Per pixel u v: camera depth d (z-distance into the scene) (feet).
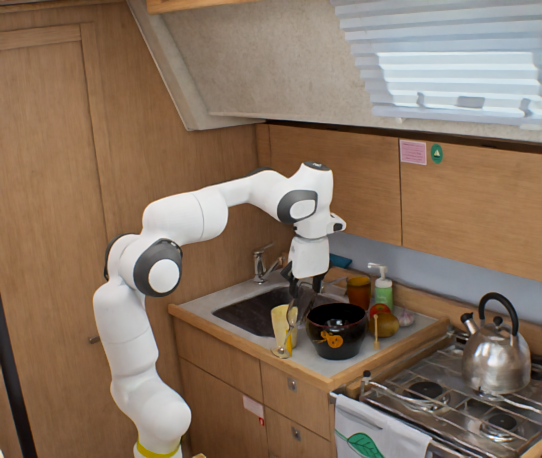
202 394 8.083
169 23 7.156
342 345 6.473
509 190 5.931
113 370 4.893
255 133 8.536
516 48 4.123
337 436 6.113
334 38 5.453
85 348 7.530
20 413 5.728
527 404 5.806
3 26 6.388
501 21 4.120
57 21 6.722
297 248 5.794
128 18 7.209
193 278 8.302
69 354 7.415
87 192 7.258
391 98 5.306
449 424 5.653
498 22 4.145
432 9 4.454
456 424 5.440
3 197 6.682
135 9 7.162
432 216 6.683
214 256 8.447
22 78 6.604
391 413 5.865
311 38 5.658
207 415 8.119
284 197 5.371
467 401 5.964
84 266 7.372
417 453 5.335
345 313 6.989
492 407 5.618
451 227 6.532
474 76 4.537
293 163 8.110
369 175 7.212
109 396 7.818
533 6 3.876
